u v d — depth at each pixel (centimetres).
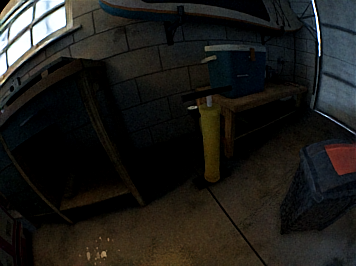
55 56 61.4
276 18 88.3
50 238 51.7
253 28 87.9
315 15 72.0
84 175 86.7
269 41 126.3
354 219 28.6
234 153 113.8
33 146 56.3
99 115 49.1
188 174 102.9
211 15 70.4
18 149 39.9
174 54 102.0
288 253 40.6
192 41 101.3
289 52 146.9
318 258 27.7
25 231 40.6
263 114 124.9
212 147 75.3
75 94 40.7
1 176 27.4
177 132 139.7
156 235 65.9
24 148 46.0
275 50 136.2
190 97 59.4
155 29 85.6
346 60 70.0
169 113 126.6
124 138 112.0
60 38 55.3
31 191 44.0
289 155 98.7
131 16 58.9
